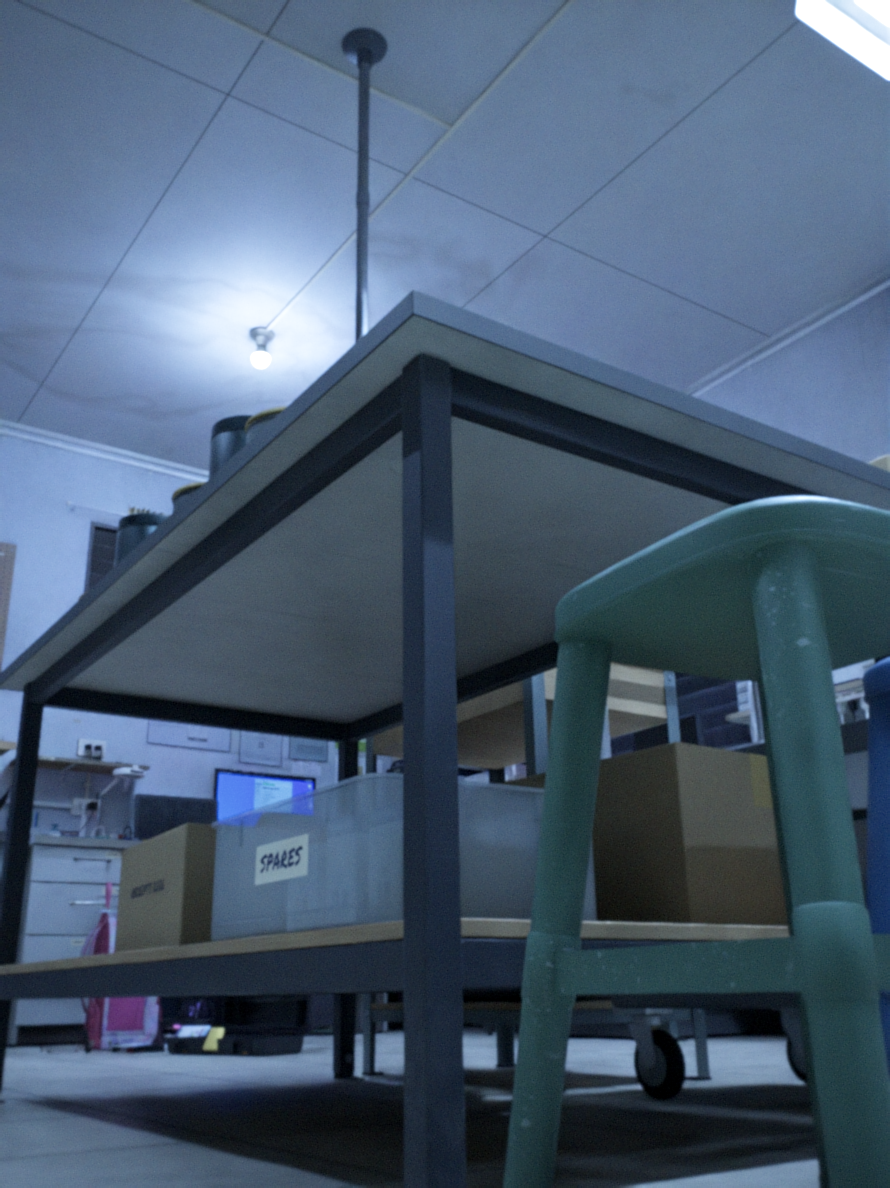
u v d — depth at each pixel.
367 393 1.115
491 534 1.464
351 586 1.641
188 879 1.386
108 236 3.942
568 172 3.672
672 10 3.071
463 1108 0.839
